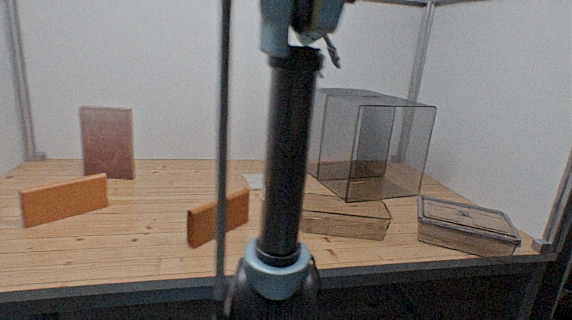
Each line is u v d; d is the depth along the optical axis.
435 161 1.386
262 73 1.361
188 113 1.346
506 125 1.071
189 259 0.764
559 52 0.921
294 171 0.486
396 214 1.060
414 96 1.505
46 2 1.144
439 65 1.369
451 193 1.263
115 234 0.836
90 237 0.816
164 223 0.903
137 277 0.694
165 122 1.337
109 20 1.197
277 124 0.465
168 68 1.282
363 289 1.911
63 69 1.211
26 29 1.154
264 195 0.516
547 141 0.948
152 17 1.222
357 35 1.397
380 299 1.843
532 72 0.992
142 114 1.310
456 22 1.283
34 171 1.164
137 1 1.198
